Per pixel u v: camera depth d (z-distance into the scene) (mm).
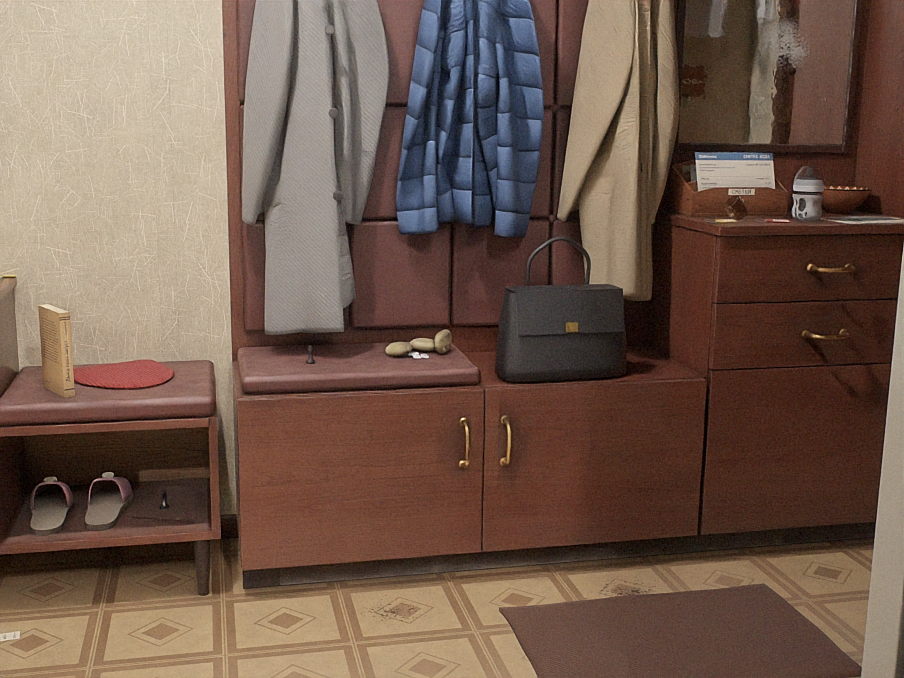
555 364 2391
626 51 2480
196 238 2511
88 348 2507
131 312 2512
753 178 2652
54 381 2228
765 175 2661
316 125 2335
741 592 2376
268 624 2215
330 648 2119
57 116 2392
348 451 2299
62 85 2381
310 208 2363
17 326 2462
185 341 2553
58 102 2386
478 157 2482
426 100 2398
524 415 2373
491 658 2089
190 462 2607
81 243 2457
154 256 2498
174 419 2216
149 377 2342
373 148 2481
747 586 2407
